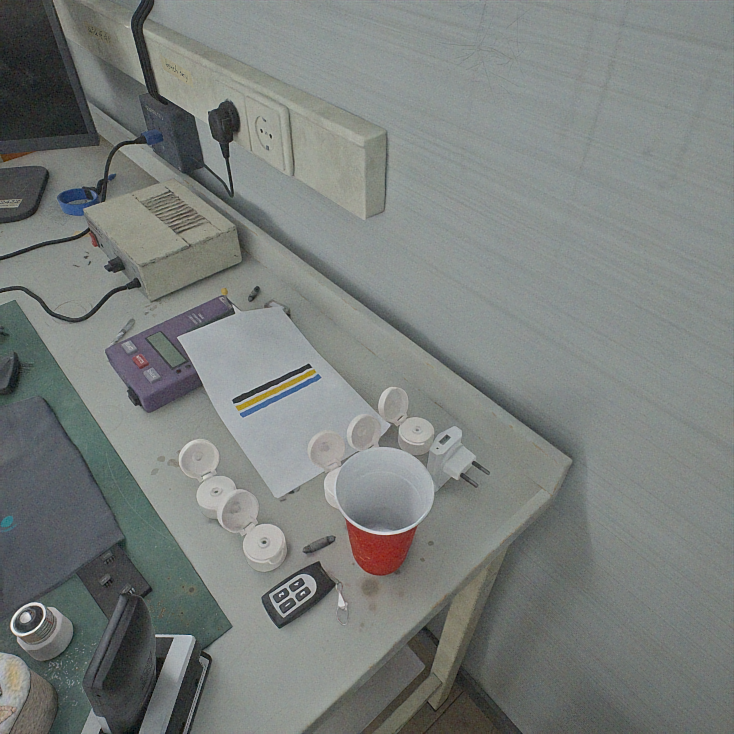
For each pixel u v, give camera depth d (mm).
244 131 680
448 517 544
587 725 815
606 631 665
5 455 586
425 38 464
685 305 399
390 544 443
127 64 895
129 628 301
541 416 574
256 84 637
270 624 473
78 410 635
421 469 457
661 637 592
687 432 448
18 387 660
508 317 543
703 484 460
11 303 771
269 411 635
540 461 549
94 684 281
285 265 782
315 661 452
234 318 677
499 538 529
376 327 670
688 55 326
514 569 765
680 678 600
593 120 387
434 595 490
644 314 428
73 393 654
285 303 776
